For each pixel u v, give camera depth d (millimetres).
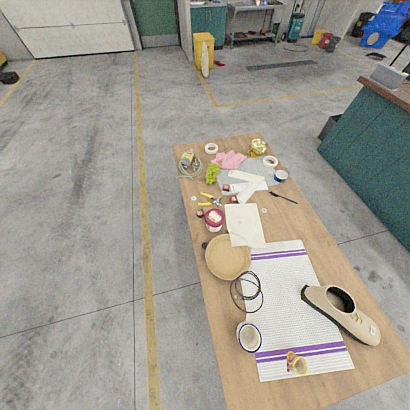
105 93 3356
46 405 1095
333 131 2127
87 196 1996
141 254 1625
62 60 4292
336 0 4484
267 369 625
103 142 2534
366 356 647
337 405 1095
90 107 3071
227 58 4367
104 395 1119
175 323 1331
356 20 5352
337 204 1935
